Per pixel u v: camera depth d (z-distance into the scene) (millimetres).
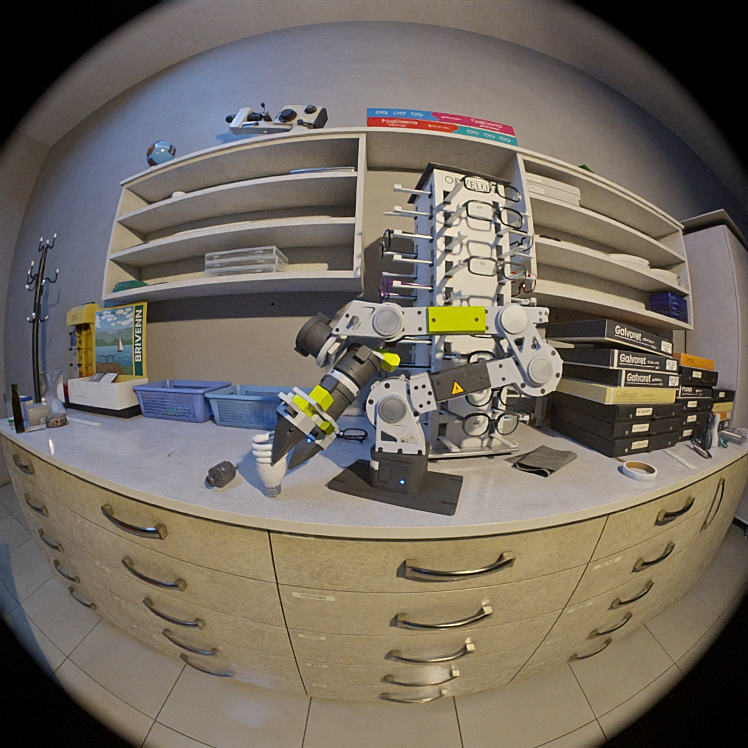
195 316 947
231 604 415
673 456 456
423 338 655
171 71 747
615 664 378
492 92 781
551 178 722
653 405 508
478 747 263
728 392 522
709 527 385
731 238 412
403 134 663
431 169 535
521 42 651
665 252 683
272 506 388
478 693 498
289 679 455
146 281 928
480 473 519
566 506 365
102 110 762
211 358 965
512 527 350
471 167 800
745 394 502
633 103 661
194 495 386
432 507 385
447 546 382
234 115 716
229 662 456
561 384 726
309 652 429
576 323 618
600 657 454
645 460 480
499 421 504
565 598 400
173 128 831
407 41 737
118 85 652
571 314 908
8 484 931
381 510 395
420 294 676
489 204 449
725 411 539
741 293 446
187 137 843
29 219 873
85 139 801
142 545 412
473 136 650
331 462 571
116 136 819
